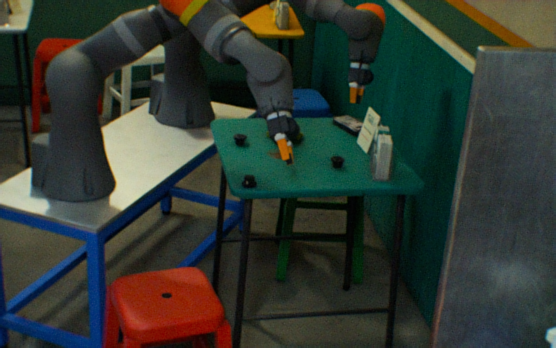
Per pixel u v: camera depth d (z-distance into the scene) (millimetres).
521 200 1094
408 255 3304
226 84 5061
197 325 2264
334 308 3158
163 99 3219
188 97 3179
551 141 1063
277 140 2244
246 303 3150
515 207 1097
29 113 4807
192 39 3068
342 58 4342
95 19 4766
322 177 2513
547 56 1011
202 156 3020
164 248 3489
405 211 3336
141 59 4450
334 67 4521
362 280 3358
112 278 3249
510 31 2405
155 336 2227
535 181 1085
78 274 3259
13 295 3097
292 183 2459
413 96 3226
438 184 2965
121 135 3089
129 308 2279
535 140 1058
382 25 2827
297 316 2652
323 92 4796
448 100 2862
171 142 3059
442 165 2924
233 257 3458
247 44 2297
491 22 2533
